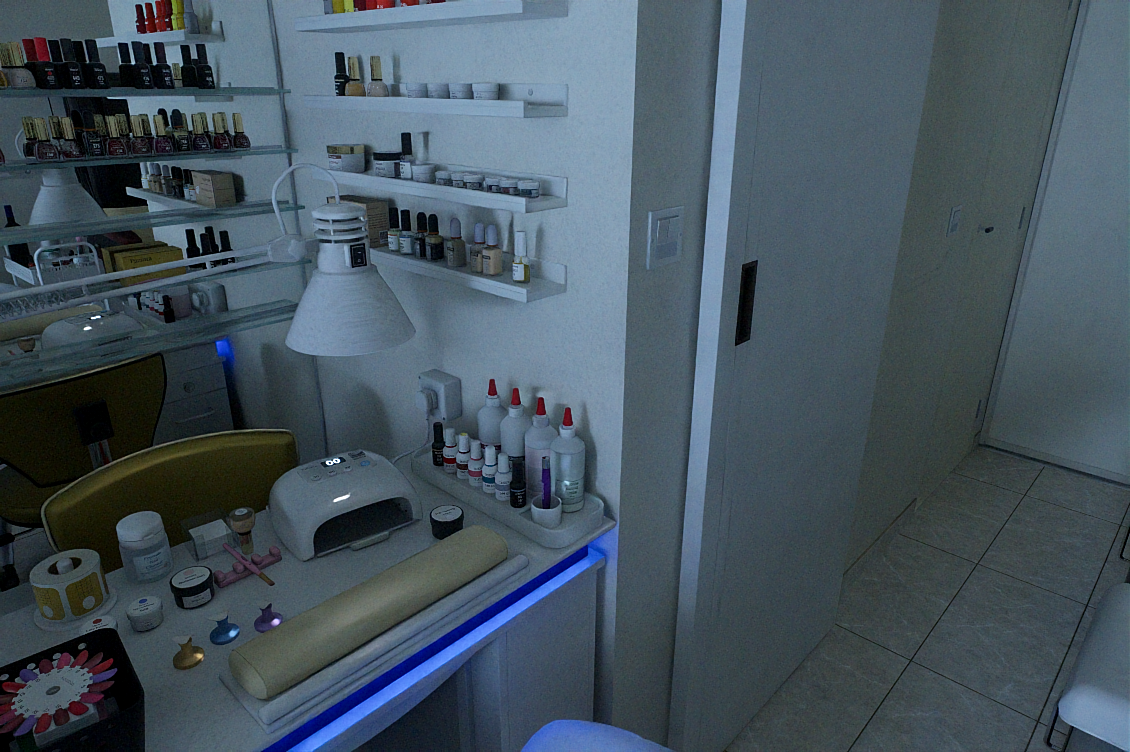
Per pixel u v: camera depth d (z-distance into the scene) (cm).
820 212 138.4
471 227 129.4
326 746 90.0
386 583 99.9
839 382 167.9
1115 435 288.3
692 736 157.2
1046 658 203.2
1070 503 279.0
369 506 125.4
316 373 183.0
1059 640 209.8
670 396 125.7
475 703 121.2
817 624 202.1
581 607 126.1
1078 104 268.8
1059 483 293.0
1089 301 282.5
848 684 194.0
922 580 235.0
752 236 121.9
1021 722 182.7
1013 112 234.6
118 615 100.9
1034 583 233.9
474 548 107.2
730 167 112.4
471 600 102.5
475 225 120.4
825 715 184.4
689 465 133.6
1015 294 297.8
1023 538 257.2
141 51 134.8
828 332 155.8
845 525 198.0
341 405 179.9
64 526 119.8
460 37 118.8
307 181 162.8
